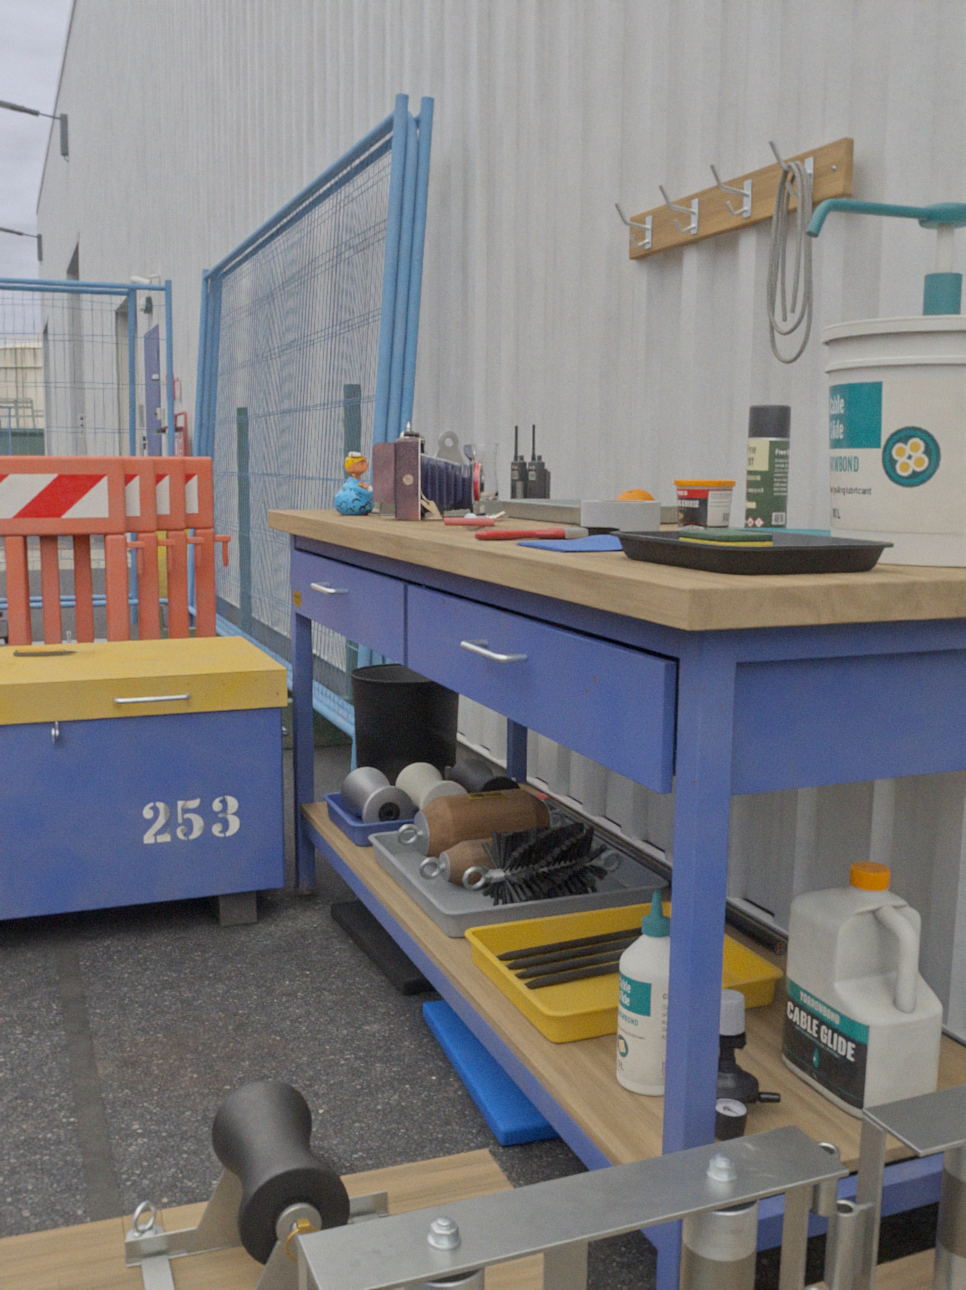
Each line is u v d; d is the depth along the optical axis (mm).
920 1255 1308
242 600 6139
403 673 3248
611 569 1263
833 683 1252
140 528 3555
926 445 1306
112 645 2858
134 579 7381
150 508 3557
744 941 1997
